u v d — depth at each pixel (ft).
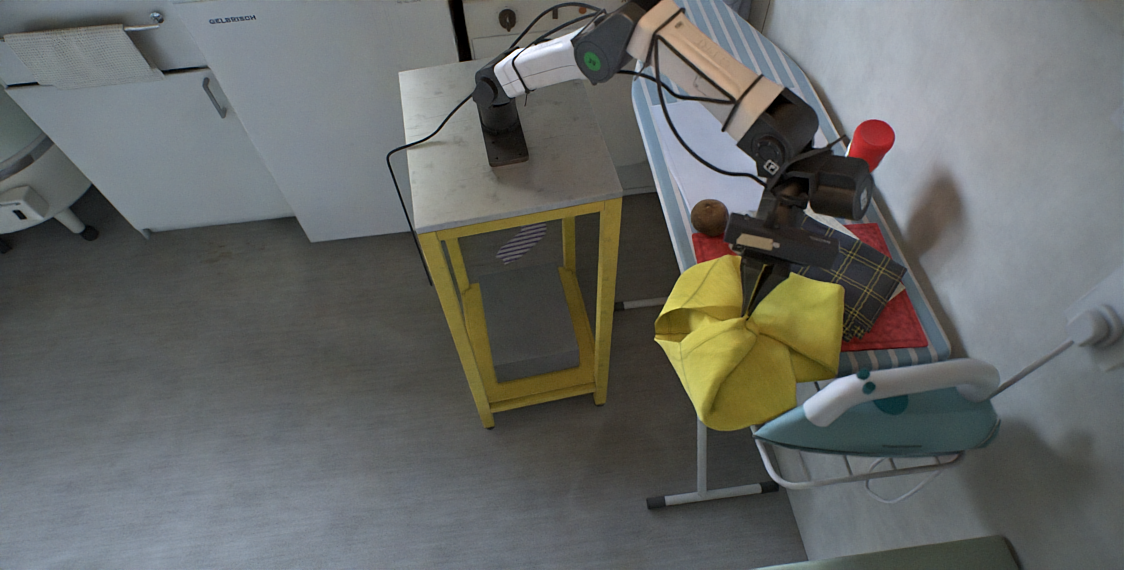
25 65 5.034
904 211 3.200
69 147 5.899
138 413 5.906
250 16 4.671
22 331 6.463
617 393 5.857
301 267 6.802
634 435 5.624
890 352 2.799
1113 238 2.081
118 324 6.472
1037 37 2.284
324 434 5.729
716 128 3.634
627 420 5.706
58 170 6.388
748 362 2.712
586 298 6.454
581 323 5.722
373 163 6.019
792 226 2.523
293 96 5.292
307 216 6.511
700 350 2.760
